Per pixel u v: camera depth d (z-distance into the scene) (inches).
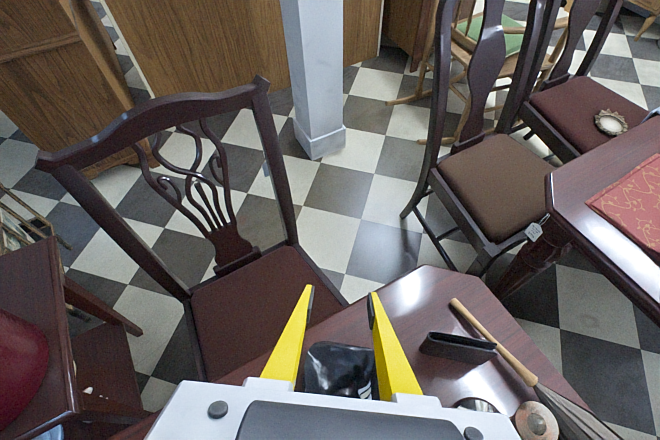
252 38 76.45
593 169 35.17
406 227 66.96
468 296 27.95
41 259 36.09
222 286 40.39
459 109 85.38
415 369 25.00
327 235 66.05
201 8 67.28
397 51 98.89
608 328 56.38
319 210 69.19
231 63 78.21
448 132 81.04
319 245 64.89
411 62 91.33
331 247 64.65
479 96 46.92
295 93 68.60
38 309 33.20
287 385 5.48
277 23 76.77
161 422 4.11
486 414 4.85
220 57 76.01
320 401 4.71
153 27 65.62
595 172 34.96
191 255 63.85
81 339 49.13
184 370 53.16
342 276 61.48
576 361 53.66
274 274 41.08
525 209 46.10
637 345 54.92
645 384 51.87
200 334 37.67
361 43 91.74
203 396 4.56
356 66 95.09
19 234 48.94
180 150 78.22
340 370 23.79
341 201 70.37
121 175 74.30
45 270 35.41
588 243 30.84
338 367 23.87
